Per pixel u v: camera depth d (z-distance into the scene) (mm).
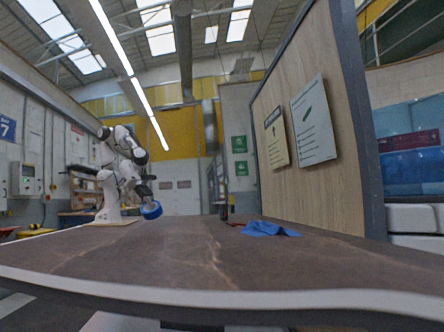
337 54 569
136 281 329
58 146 2695
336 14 543
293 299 237
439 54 1972
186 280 322
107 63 5124
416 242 448
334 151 635
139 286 308
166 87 8796
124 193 4578
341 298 216
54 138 2610
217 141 7971
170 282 318
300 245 462
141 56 8075
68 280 350
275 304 244
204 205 8106
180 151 8508
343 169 617
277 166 1167
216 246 541
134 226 1083
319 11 617
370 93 2134
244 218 1185
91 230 980
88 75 9504
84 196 2876
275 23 6072
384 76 2092
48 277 365
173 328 963
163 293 295
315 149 756
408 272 243
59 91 2723
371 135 494
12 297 1702
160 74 8964
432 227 441
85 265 423
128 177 1024
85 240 718
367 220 507
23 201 2038
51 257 489
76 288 344
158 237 730
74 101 3129
